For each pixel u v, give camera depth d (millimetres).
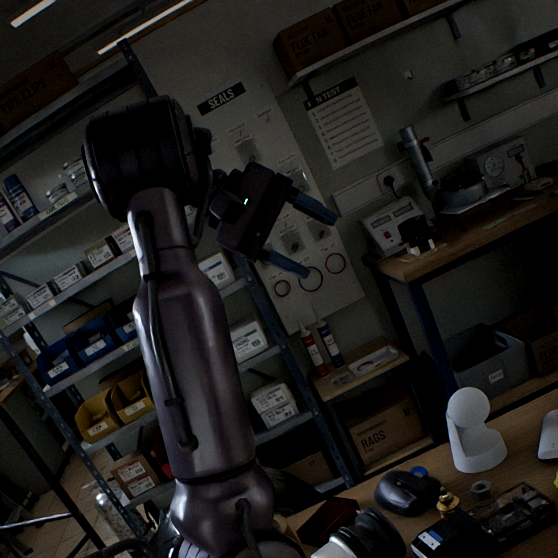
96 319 2435
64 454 5474
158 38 2016
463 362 2583
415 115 2156
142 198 353
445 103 2127
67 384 2320
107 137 333
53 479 1765
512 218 1830
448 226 2100
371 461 2552
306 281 2472
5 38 3052
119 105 2140
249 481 404
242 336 2261
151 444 2878
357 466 2512
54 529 4285
